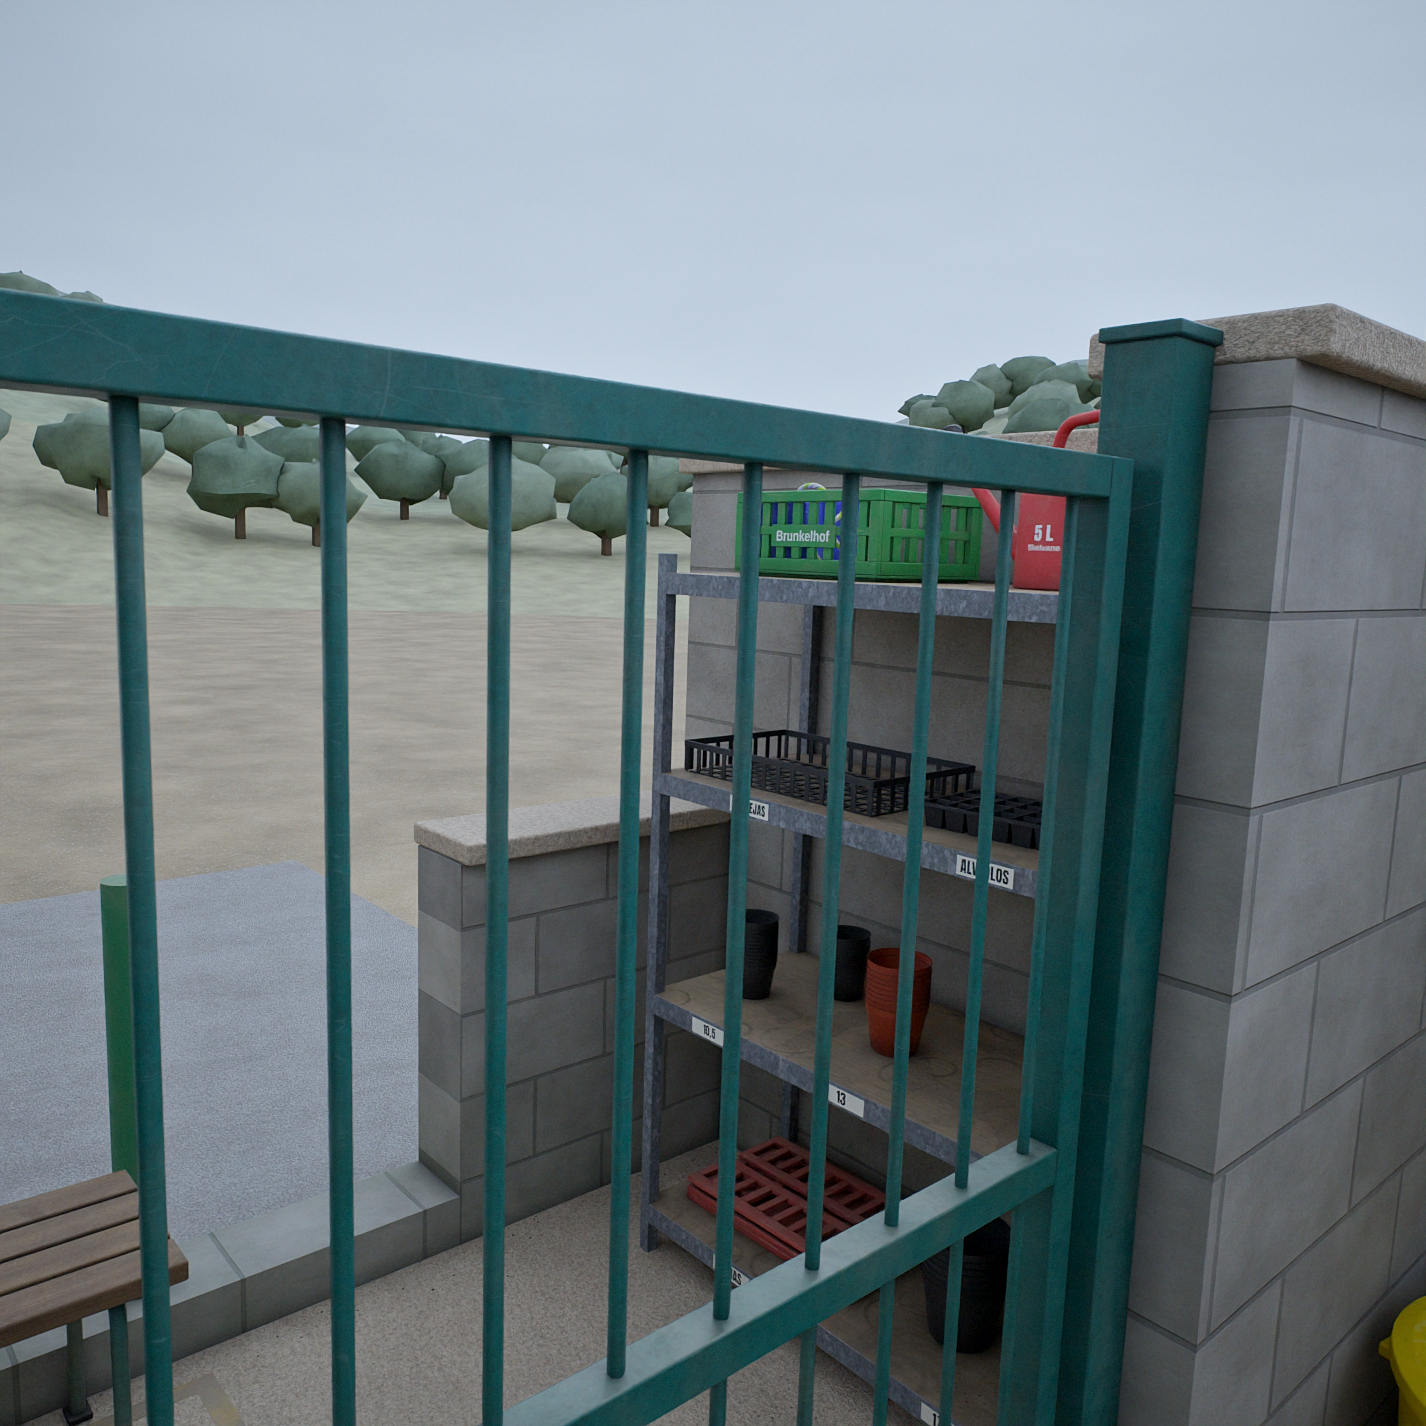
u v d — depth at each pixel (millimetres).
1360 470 1259
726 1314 926
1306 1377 1520
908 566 2177
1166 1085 1275
